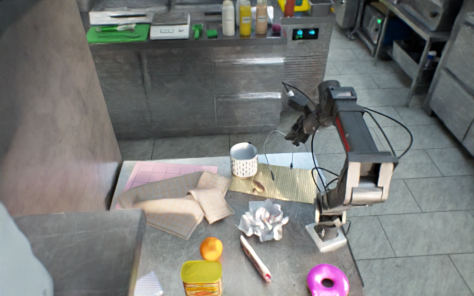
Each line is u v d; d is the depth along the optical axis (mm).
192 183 1199
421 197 2336
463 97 2527
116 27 2343
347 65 3782
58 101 823
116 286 418
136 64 2321
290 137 1054
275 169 1252
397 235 2107
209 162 1288
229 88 2485
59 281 423
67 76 878
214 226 1068
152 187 1186
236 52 2320
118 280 424
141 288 906
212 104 2561
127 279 425
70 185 867
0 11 195
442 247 2041
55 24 825
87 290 414
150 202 1099
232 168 1208
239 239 1031
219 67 2376
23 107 674
